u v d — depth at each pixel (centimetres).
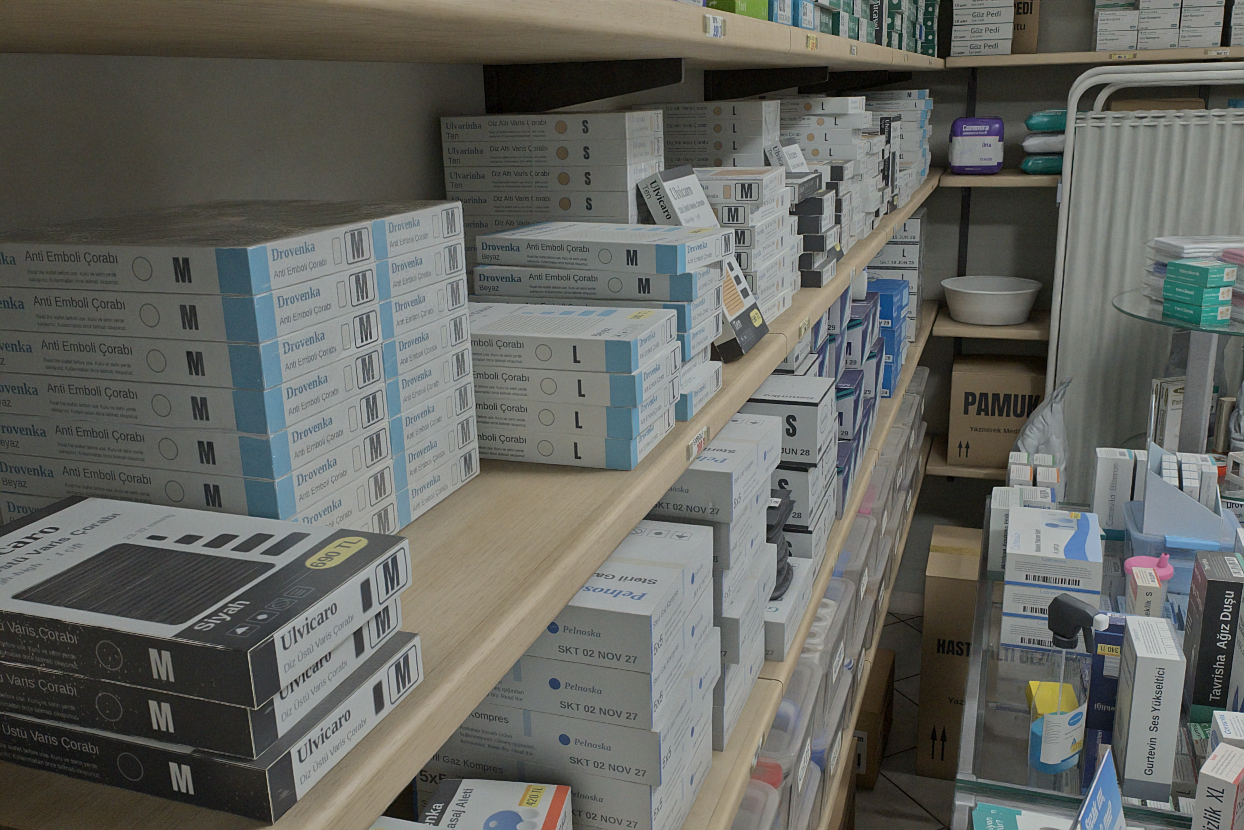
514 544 66.8
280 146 90.8
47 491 62.8
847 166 170.3
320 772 44.2
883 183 220.7
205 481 58.7
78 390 59.9
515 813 93.2
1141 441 309.7
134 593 44.7
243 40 59.1
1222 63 281.1
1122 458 227.5
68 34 50.0
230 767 41.5
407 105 109.0
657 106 160.9
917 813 288.4
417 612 58.4
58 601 44.2
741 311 112.0
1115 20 296.7
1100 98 294.9
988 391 334.4
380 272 65.2
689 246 88.5
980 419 337.4
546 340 78.2
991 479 338.9
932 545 305.5
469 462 77.6
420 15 45.3
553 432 80.1
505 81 123.6
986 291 351.4
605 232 96.0
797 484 152.5
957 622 288.1
